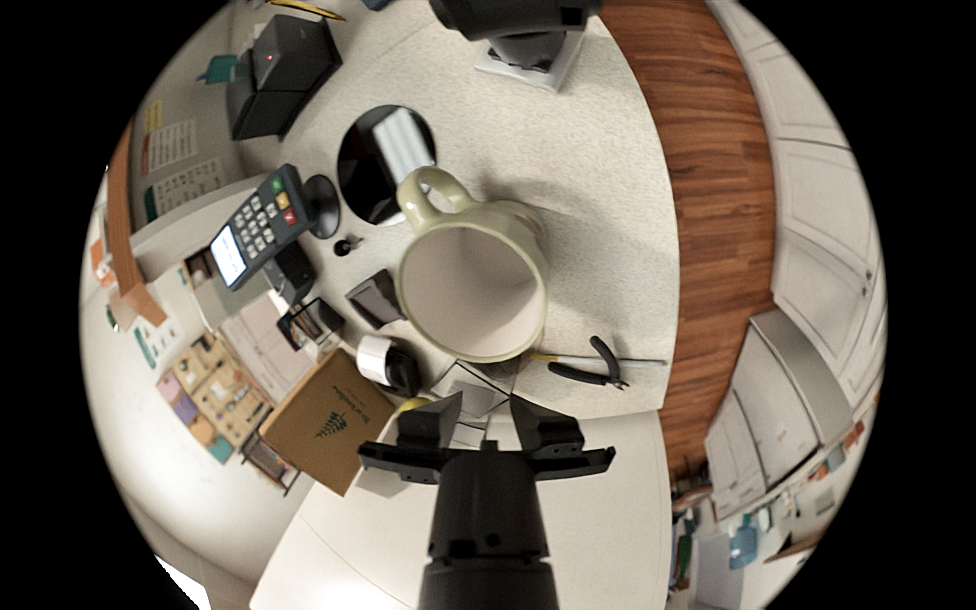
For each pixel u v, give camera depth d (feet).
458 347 0.563
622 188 0.549
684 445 4.669
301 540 0.859
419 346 1.186
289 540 0.835
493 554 0.178
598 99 0.413
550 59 0.331
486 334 0.608
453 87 0.490
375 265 0.969
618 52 0.284
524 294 0.717
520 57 0.322
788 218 0.971
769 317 1.974
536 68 0.369
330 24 0.268
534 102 0.475
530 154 0.577
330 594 0.481
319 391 1.221
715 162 1.526
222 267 0.519
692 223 2.146
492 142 0.582
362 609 0.432
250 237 0.536
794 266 1.091
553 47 0.275
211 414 3.098
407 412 0.440
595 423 1.214
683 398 3.757
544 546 0.204
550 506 0.898
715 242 2.111
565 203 0.633
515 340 0.527
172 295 2.450
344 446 1.223
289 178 0.516
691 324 2.901
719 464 2.807
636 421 1.085
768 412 1.543
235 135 0.388
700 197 1.906
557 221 0.673
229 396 3.872
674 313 0.699
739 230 1.819
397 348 1.255
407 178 0.425
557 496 0.933
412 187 0.413
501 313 0.681
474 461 0.340
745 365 2.443
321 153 0.702
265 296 5.184
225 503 2.325
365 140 0.638
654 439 0.933
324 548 0.825
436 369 1.255
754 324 2.171
